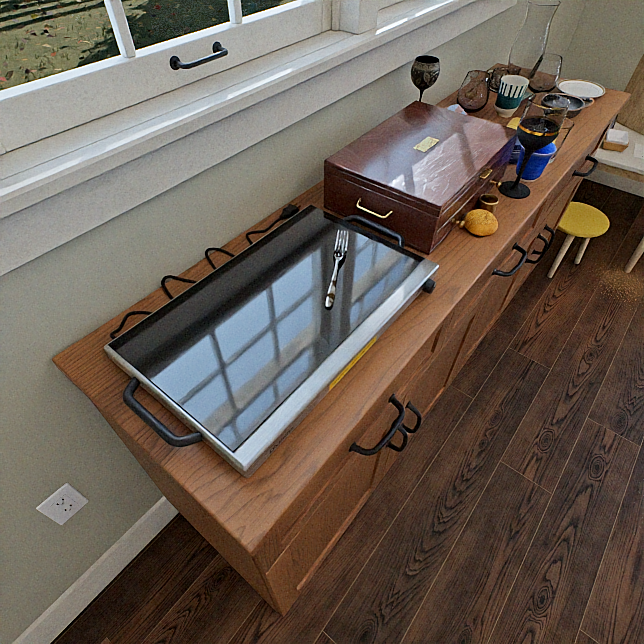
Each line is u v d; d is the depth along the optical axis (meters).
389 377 0.713
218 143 0.797
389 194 0.880
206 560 1.306
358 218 0.933
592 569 1.297
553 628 1.202
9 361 0.701
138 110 0.709
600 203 2.556
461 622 1.208
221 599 1.241
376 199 0.909
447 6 1.139
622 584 1.273
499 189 1.080
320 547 1.083
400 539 1.346
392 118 1.067
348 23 0.964
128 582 1.269
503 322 1.939
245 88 0.770
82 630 1.195
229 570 1.289
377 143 0.983
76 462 0.935
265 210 1.024
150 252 0.816
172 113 0.701
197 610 1.224
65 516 0.986
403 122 1.053
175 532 1.357
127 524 1.217
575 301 2.027
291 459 0.620
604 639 1.188
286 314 0.737
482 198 1.030
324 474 0.741
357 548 1.329
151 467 0.897
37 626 1.094
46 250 0.643
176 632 1.191
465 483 1.462
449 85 1.477
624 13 2.200
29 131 0.619
